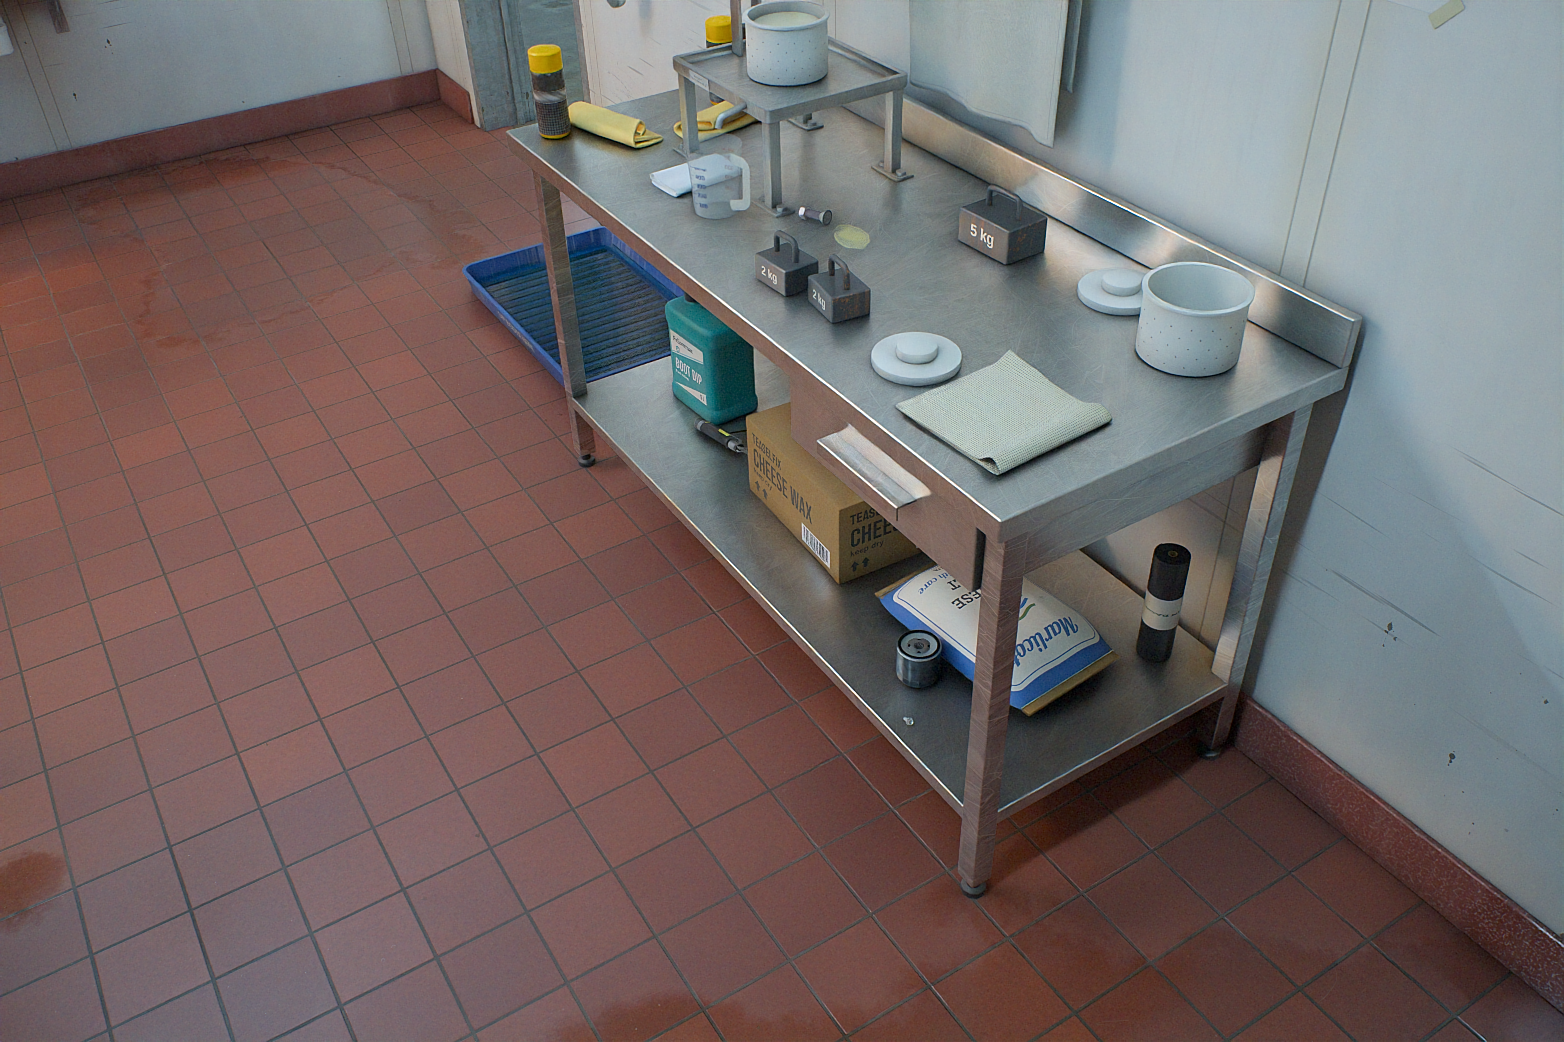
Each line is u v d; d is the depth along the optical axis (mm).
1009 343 1974
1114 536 2528
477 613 2772
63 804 2396
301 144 4834
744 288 2134
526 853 2278
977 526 1688
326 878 2249
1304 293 1903
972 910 2160
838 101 2304
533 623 2742
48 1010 2067
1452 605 1913
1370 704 2116
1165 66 2019
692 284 2175
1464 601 1893
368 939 2151
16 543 3008
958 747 2173
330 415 3391
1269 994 2025
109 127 4588
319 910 2198
